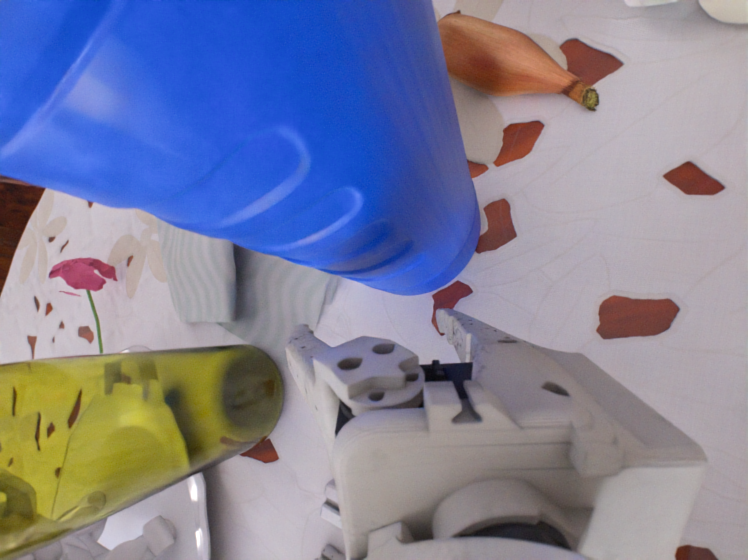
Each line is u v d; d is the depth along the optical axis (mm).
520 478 51
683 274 129
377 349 75
